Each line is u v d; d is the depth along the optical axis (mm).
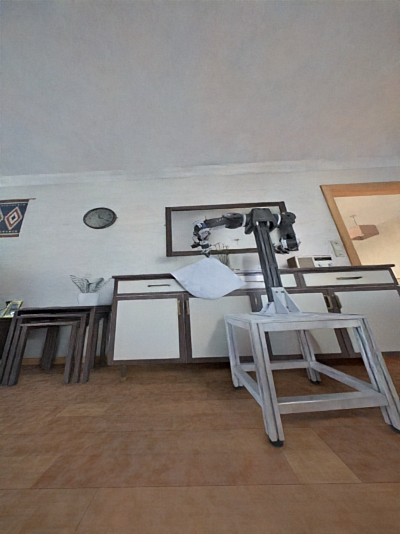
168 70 1151
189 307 1089
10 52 1045
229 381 967
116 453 517
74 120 1434
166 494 400
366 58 1129
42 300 1587
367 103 1390
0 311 1566
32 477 453
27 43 1012
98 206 1921
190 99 1318
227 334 975
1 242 1807
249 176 1994
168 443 547
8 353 1095
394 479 414
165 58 1095
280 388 868
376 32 1020
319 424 606
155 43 1031
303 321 647
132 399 817
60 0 876
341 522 338
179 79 1199
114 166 1916
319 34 1020
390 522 335
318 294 1089
